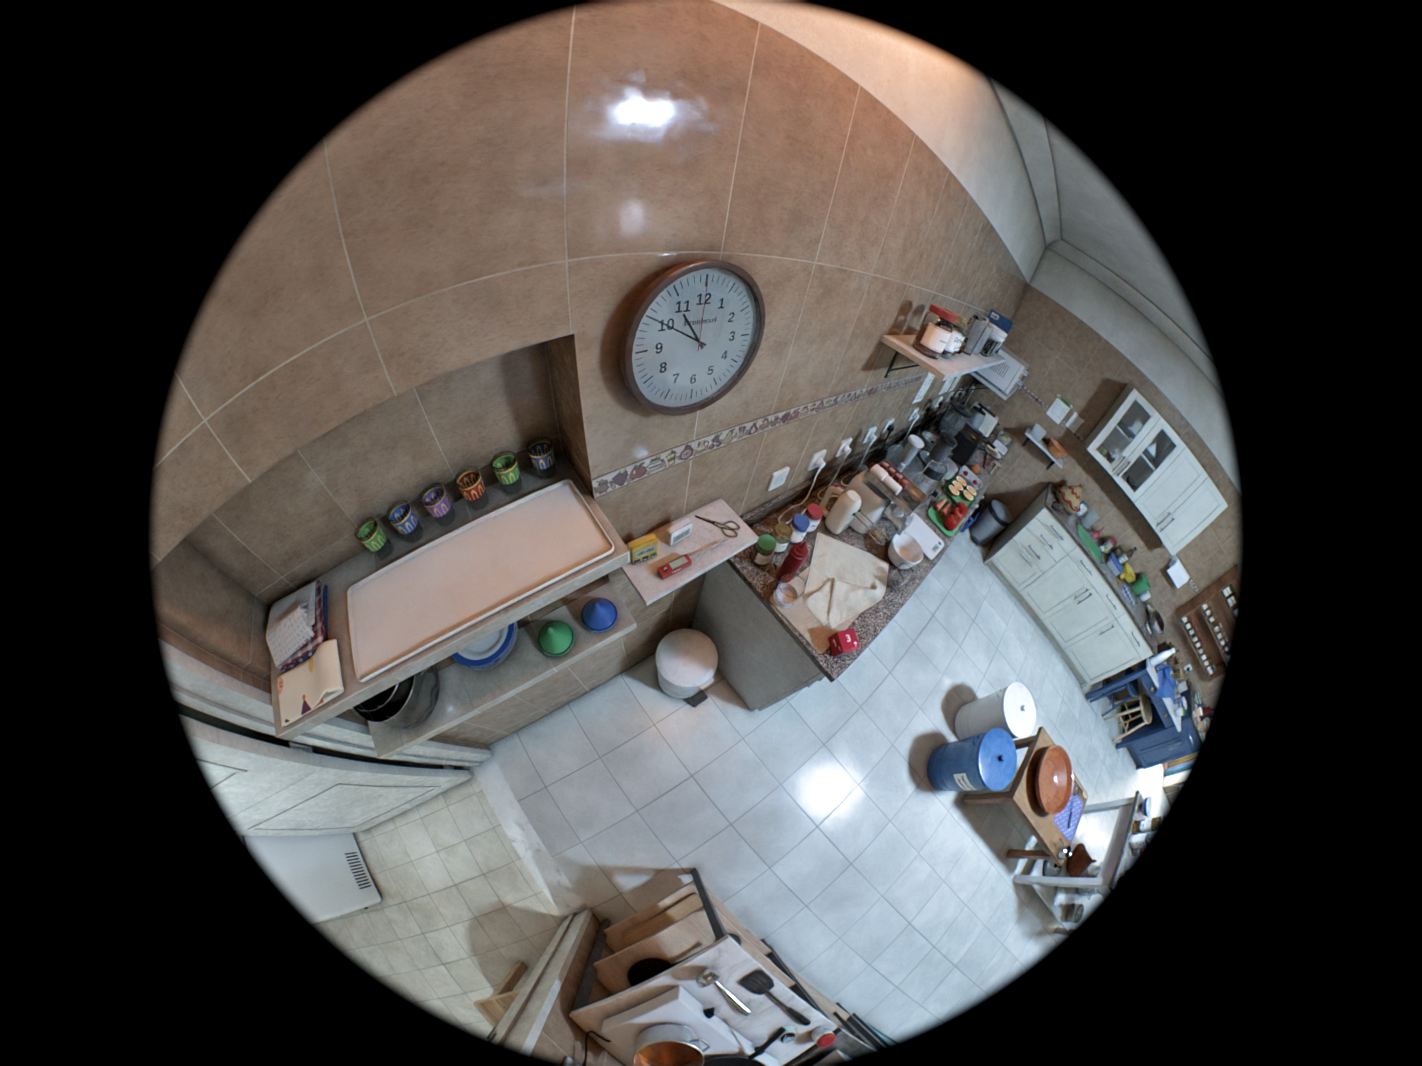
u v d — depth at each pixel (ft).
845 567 3.982
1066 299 4.186
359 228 0.482
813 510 4.035
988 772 3.596
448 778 3.545
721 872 3.841
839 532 4.237
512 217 0.804
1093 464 5.382
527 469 2.378
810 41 0.461
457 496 2.116
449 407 1.654
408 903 2.385
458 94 0.322
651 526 2.968
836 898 3.502
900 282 2.364
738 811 4.509
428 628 1.573
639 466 2.321
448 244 0.740
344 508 1.505
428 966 1.670
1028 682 6.056
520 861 3.507
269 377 0.545
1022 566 7.136
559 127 0.601
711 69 0.564
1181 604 3.373
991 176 1.574
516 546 1.973
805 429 3.384
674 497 2.862
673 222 1.160
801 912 3.372
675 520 3.123
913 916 3.064
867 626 3.547
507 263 0.936
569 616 2.935
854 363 2.987
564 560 1.961
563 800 4.296
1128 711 4.369
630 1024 0.963
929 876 3.555
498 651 2.509
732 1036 0.930
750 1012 1.159
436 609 1.648
